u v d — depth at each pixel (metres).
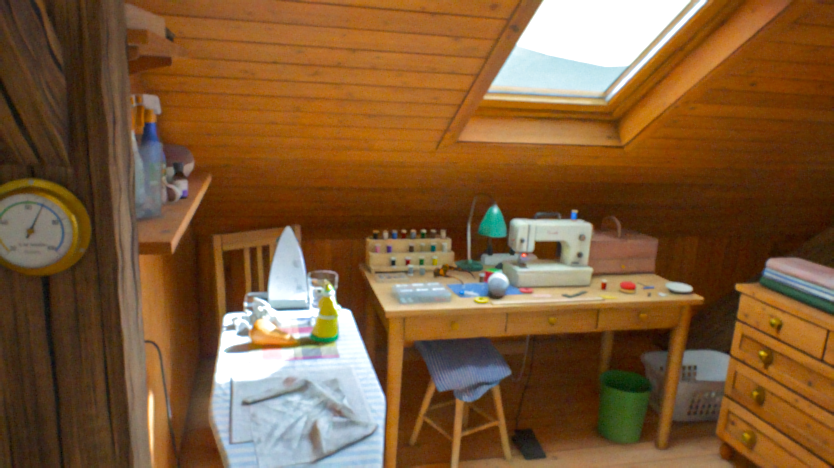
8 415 0.819
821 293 2.317
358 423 1.235
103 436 0.854
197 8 1.616
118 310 0.819
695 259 4.190
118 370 0.838
